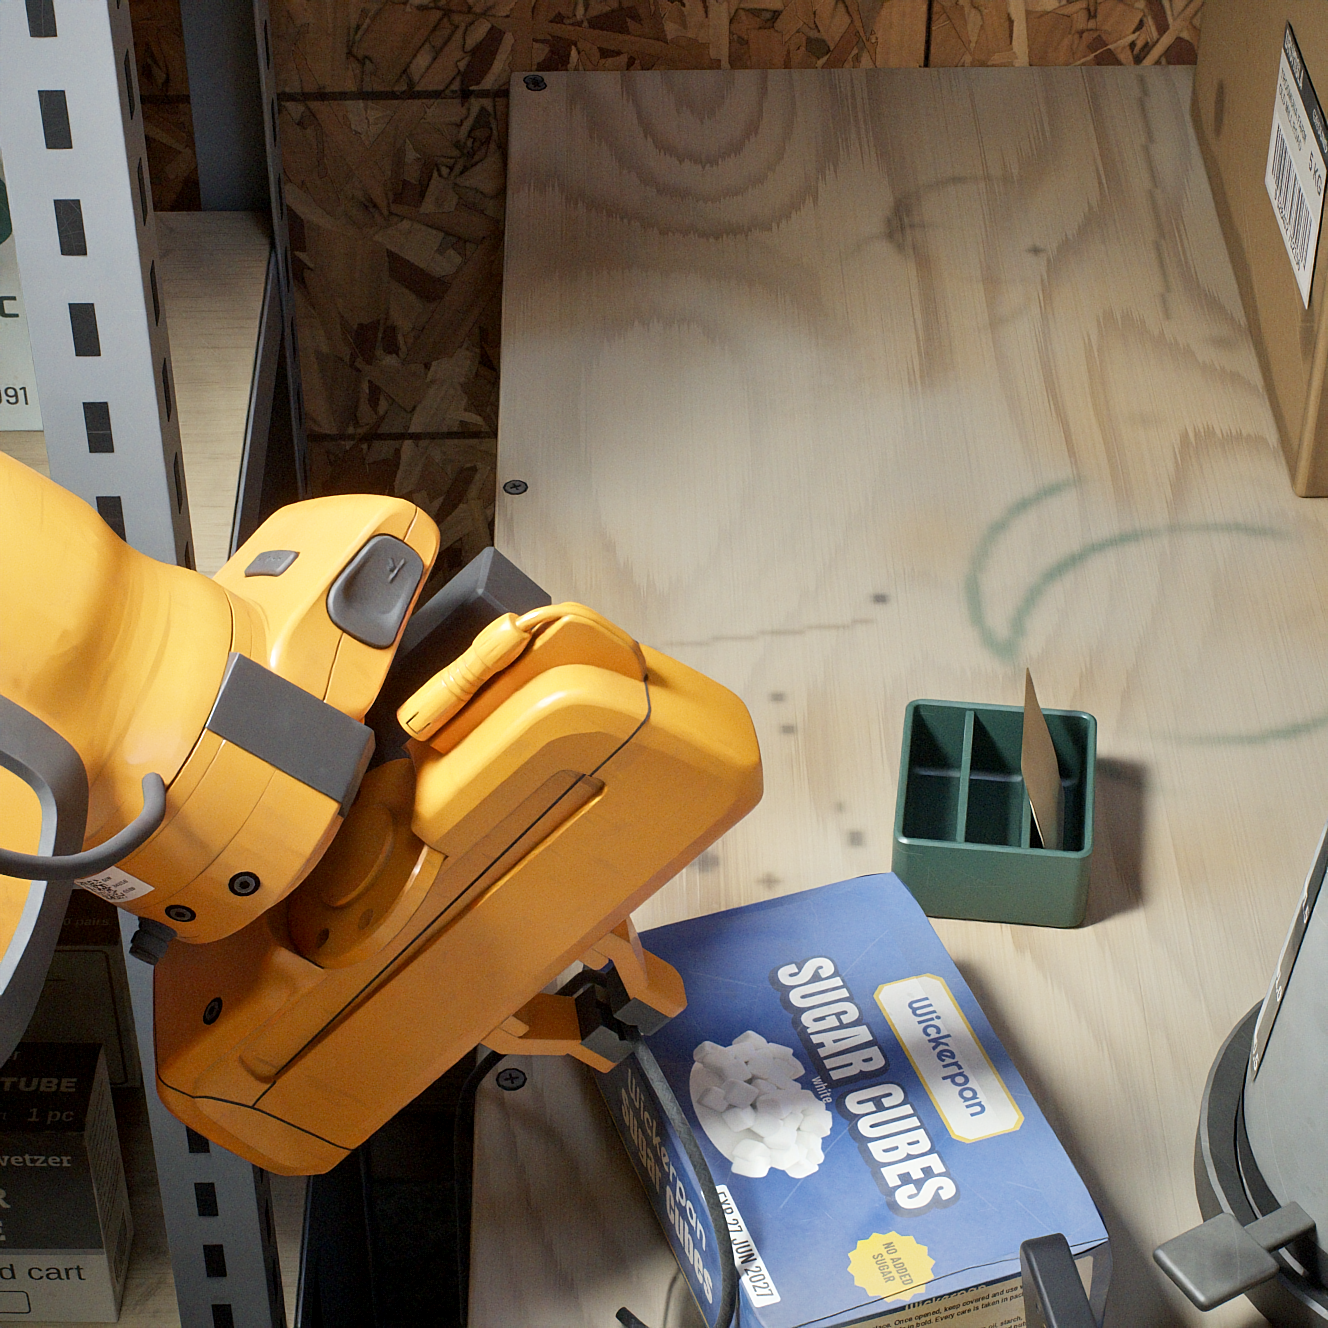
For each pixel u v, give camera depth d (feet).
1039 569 4.167
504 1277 3.292
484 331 5.466
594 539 4.216
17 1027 2.596
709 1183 3.043
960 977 3.368
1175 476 4.317
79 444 3.444
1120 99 5.061
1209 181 4.867
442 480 5.668
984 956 3.637
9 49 3.137
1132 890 3.717
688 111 5.037
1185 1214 3.352
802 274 4.688
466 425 5.592
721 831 2.930
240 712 2.730
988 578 4.153
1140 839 3.782
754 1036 3.304
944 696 3.977
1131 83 5.098
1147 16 5.098
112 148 3.210
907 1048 3.292
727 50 5.126
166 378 3.475
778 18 5.091
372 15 5.076
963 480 4.311
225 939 3.017
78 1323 4.869
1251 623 4.083
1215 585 4.141
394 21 5.083
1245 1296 3.271
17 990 2.564
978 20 5.097
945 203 4.833
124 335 3.355
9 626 2.607
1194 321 4.595
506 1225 3.343
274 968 2.943
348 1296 6.419
